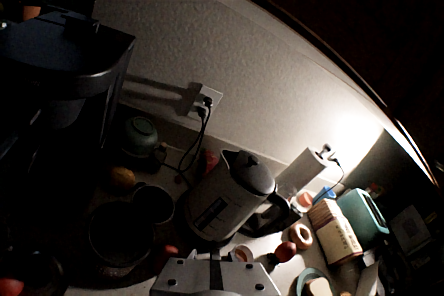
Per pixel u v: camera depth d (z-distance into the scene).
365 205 0.644
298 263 0.531
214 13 0.430
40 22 0.236
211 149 0.684
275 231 0.595
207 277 0.127
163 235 0.428
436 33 0.142
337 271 0.567
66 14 0.244
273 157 0.744
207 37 0.467
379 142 0.735
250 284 0.117
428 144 0.282
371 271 0.549
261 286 0.110
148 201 0.436
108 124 0.410
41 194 0.315
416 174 0.967
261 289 0.108
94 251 0.224
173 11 0.422
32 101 0.191
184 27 0.449
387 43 0.165
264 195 0.357
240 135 0.676
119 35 0.330
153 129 0.520
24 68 0.156
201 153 0.632
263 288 0.109
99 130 0.362
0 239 0.244
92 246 0.228
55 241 0.305
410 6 0.134
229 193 0.365
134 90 0.551
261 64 0.517
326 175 0.855
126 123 0.495
